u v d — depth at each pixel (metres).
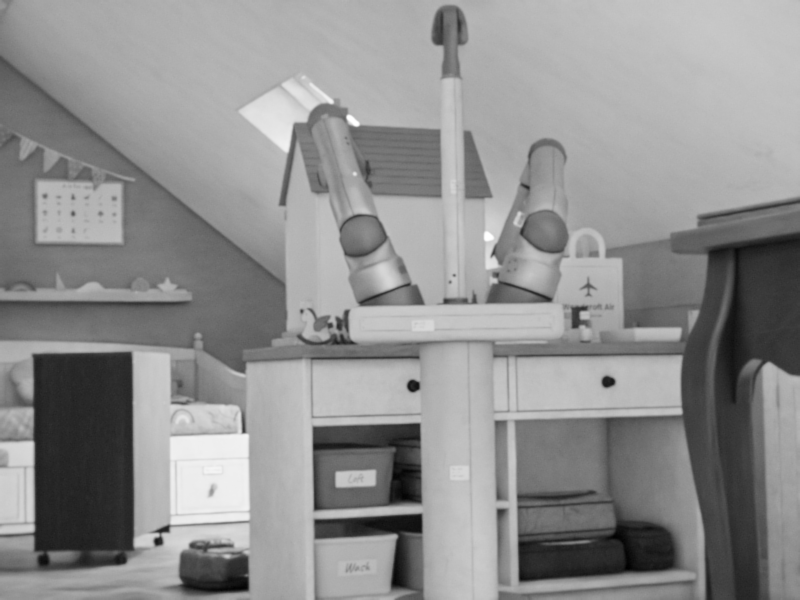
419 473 4.023
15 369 7.206
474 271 4.601
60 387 5.329
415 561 3.940
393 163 4.567
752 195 4.148
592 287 4.547
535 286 3.402
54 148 7.512
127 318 7.610
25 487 6.411
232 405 7.085
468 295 4.588
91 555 5.614
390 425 4.389
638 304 4.863
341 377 3.820
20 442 6.432
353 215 3.466
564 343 4.042
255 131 6.140
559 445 4.603
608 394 4.122
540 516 4.134
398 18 4.503
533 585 4.012
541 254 3.421
